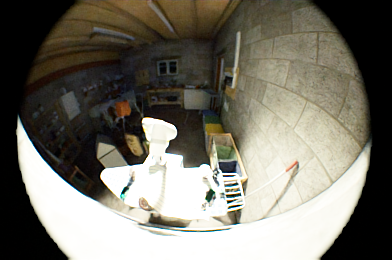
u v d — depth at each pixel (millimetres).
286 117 491
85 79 1595
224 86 1852
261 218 539
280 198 432
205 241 170
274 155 605
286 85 449
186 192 608
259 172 773
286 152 482
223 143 1723
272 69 552
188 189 628
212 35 2157
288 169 407
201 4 716
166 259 51
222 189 599
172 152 2029
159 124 406
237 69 1215
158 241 131
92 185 1089
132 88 3909
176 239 185
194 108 3763
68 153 1234
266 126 732
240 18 710
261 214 562
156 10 693
